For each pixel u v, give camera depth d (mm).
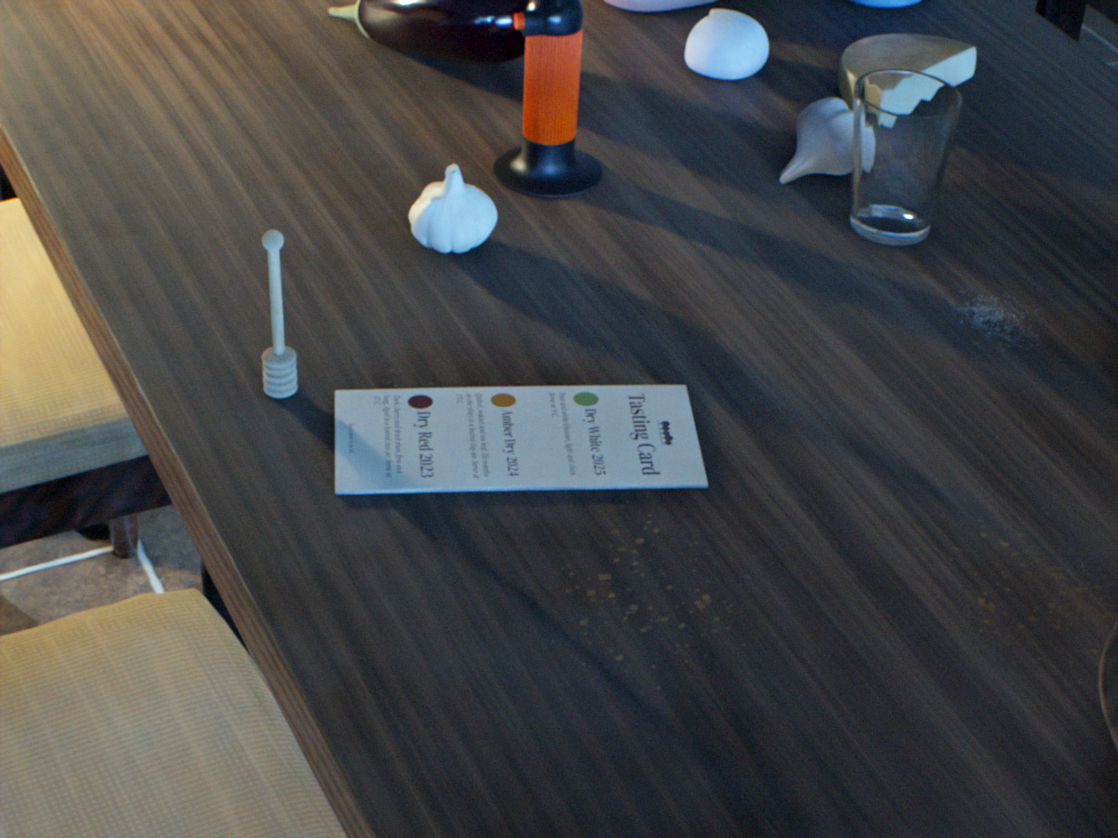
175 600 1582
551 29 1370
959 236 1432
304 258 1381
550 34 1372
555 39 1375
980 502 1222
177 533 2381
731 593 1157
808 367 1310
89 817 1421
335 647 1118
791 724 1088
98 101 1539
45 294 1854
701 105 1551
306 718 1094
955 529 1204
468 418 1256
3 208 1970
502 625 1133
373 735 1073
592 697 1097
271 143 1492
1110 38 3401
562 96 1409
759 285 1374
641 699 1097
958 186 1482
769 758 1071
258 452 1232
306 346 1309
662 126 1524
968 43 1656
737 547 1185
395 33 1543
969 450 1257
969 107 1573
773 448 1250
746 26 1564
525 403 1268
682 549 1182
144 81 1562
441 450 1233
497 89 1558
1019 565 1184
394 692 1095
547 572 1164
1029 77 1618
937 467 1244
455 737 1074
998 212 1459
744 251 1404
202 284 1358
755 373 1303
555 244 1401
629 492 1215
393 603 1143
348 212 1424
